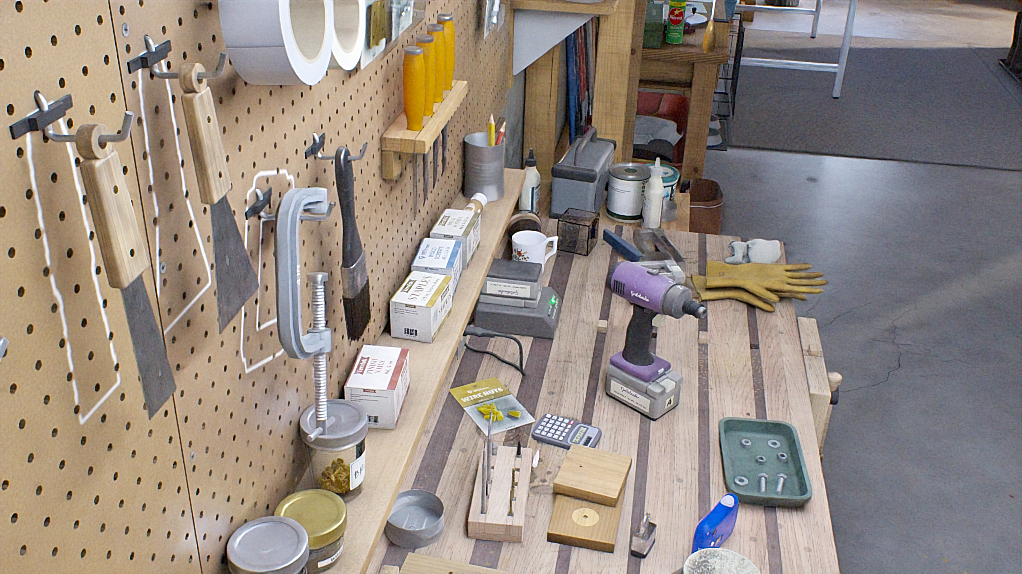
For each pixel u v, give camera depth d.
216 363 0.848
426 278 1.446
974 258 4.325
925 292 4.036
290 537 0.916
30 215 0.572
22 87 0.553
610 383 1.746
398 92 1.340
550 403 1.742
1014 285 4.112
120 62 0.649
